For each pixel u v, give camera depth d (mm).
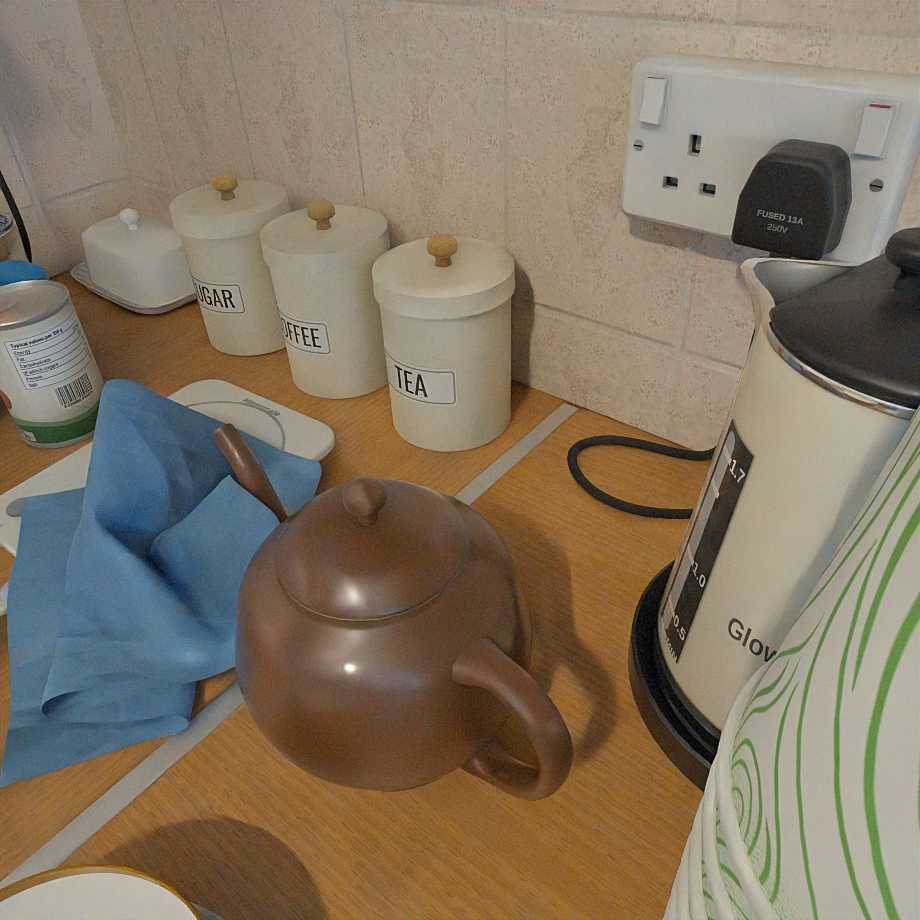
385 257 532
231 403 596
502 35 482
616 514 505
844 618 93
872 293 266
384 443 579
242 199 643
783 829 106
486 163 541
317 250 548
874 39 359
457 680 292
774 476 276
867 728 88
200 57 685
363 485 297
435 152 566
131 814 358
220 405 595
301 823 351
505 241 566
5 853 346
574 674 408
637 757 369
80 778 373
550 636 429
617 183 483
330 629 293
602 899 320
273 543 335
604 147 476
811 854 100
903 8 346
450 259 519
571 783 360
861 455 246
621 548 481
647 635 405
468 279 500
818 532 268
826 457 255
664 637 374
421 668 288
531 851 336
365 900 324
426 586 294
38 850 346
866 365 237
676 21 411
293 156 672
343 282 566
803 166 350
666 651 371
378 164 610
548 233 537
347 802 358
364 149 611
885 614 84
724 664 326
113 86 801
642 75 404
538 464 551
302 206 700
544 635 429
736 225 385
